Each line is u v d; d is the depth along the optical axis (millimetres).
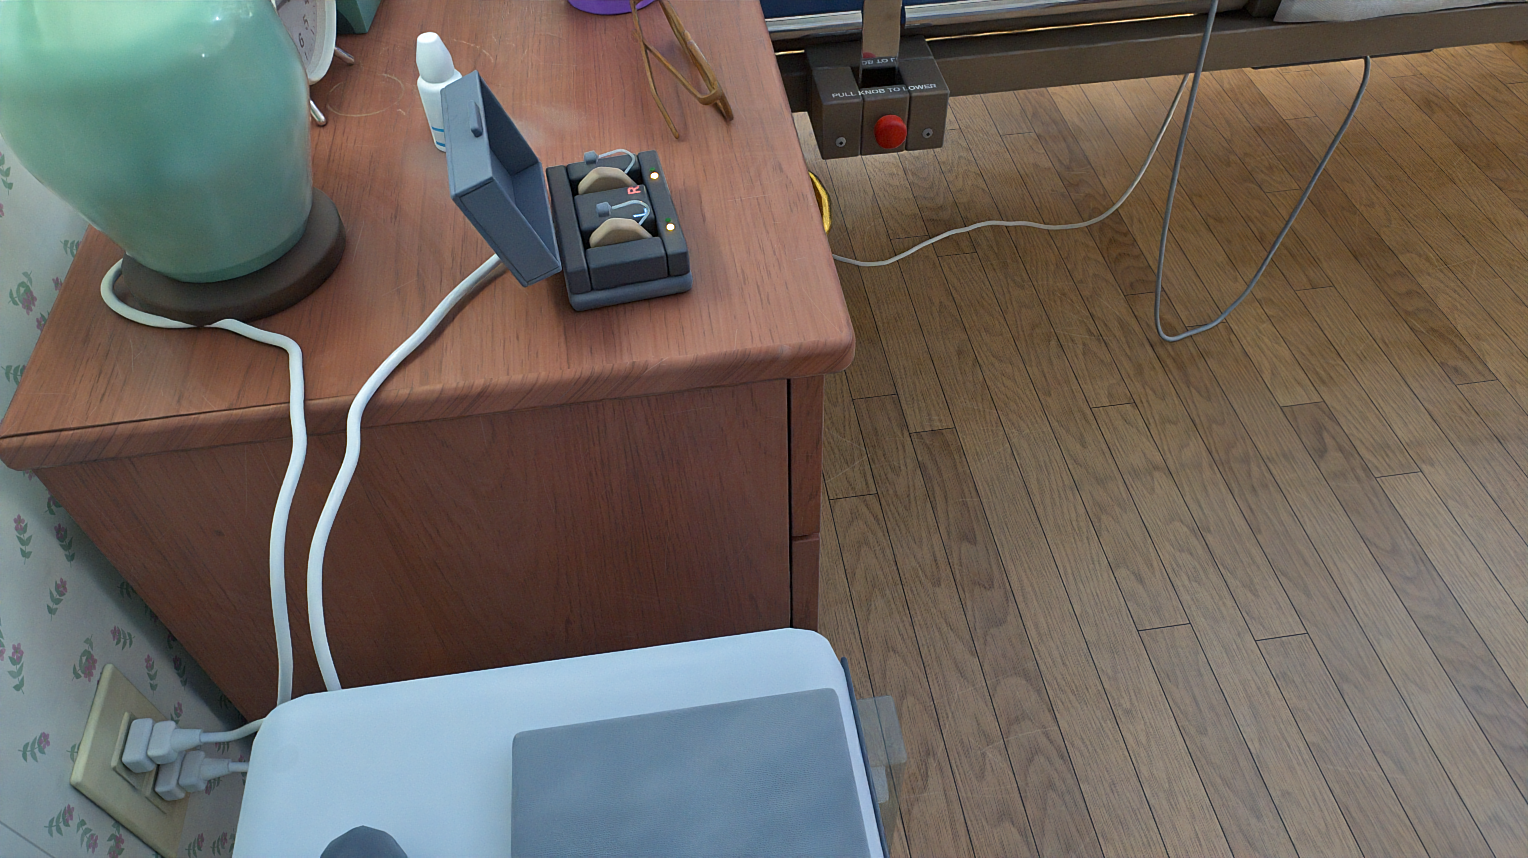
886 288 1462
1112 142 1676
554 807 391
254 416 490
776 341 512
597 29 710
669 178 600
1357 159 1634
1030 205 1576
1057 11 973
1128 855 957
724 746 405
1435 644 1089
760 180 597
